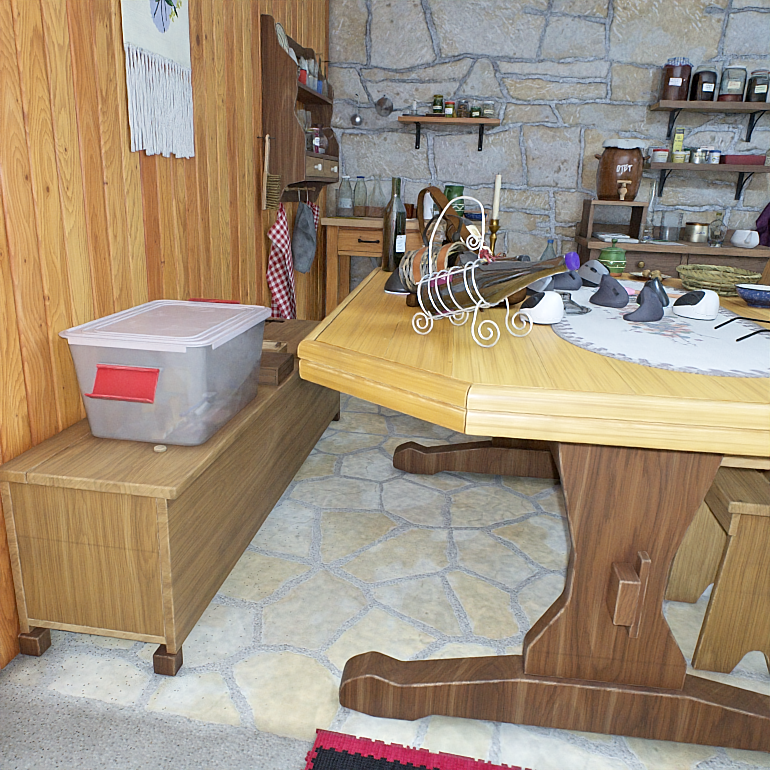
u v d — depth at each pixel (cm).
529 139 373.6
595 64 358.1
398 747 126.3
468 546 199.5
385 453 266.3
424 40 367.3
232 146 247.2
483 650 154.8
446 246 144.6
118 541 136.0
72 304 157.3
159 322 159.1
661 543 117.9
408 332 128.7
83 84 154.6
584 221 365.4
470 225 166.3
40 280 144.9
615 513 117.2
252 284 280.9
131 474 134.5
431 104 376.3
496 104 371.2
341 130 387.5
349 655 151.4
